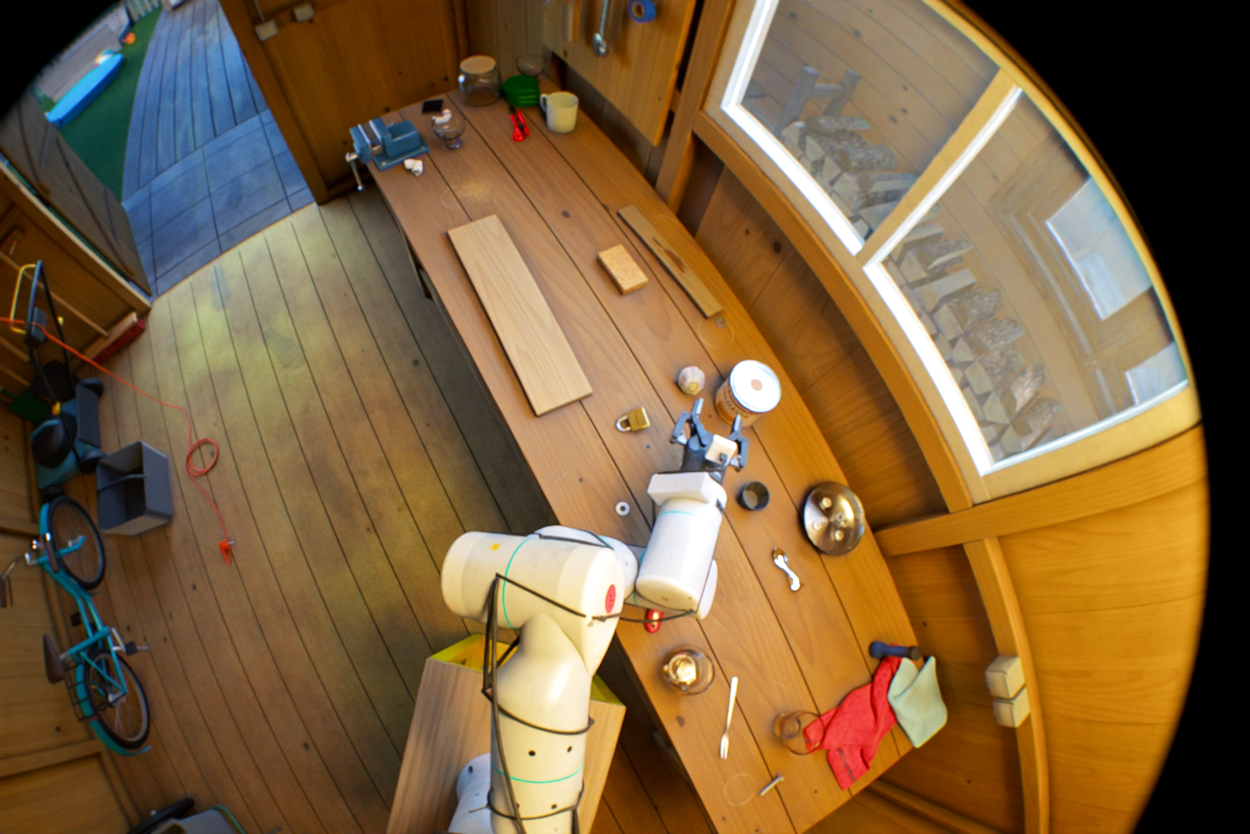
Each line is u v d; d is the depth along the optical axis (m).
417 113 1.183
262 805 1.730
